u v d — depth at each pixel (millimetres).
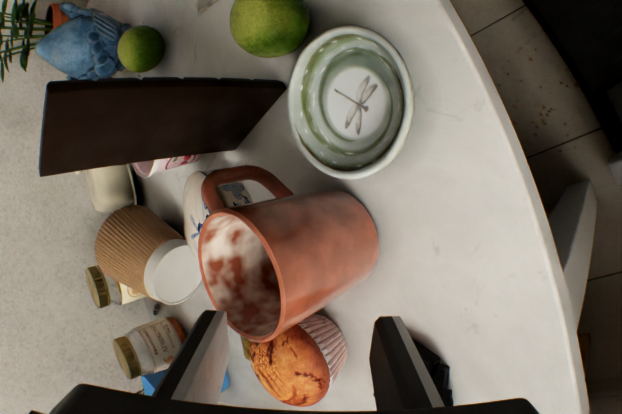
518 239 189
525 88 773
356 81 234
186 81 228
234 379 449
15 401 432
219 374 115
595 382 733
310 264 203
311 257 205
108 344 564
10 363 447
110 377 546
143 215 436
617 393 654
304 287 199
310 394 258
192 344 102
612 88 489
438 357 230
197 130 283
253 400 429
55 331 512
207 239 239
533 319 189
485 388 216
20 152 549
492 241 201
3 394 423
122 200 518
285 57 283
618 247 679
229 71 334
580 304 302
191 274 421
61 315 527
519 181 184
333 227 226
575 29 522
